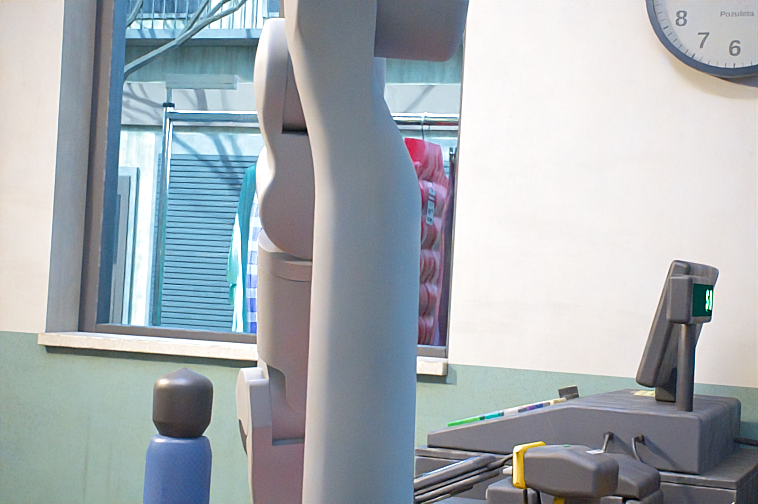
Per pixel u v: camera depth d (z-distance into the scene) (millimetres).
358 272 589
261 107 834
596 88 2353
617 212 2332
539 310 2370
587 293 2343
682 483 1835
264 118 836
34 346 2706
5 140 2747
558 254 2363
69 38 2735
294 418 912
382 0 605
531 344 2372
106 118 2795
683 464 1845
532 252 2378
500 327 2392
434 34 616
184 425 1166
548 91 2381
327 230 599
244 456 2545
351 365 583
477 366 2403
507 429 1927
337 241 595
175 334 2722
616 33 2346
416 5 607
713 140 2284
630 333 2316
